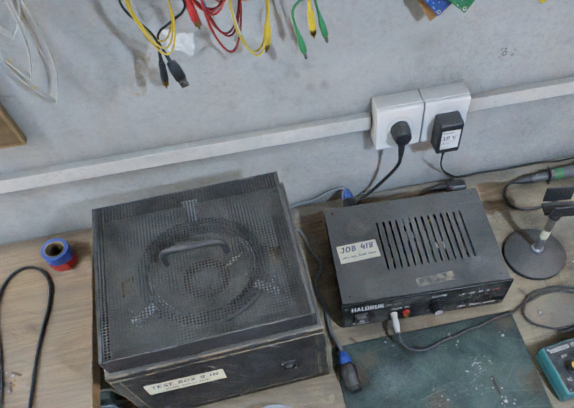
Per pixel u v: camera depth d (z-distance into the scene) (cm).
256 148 90.4
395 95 88.0
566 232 103.7
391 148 99.9
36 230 98.2
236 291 77.2
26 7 61.5
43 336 89.2
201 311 71.0
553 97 97.6
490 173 111.5
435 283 88.7
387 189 110.4
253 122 87.4
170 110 81.8
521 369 89.7
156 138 85.9
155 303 74.7
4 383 85.3
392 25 77.4
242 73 78.9
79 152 84.9
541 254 99.0
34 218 95.4
